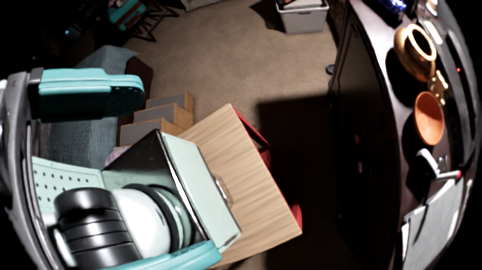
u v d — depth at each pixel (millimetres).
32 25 1680
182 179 353
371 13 411
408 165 317
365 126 642
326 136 1339
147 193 306
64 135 1267
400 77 360
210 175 498
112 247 169
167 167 341
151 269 55
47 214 148
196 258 69
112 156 983
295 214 624
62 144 1260
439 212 216
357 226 716
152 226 259
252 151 551
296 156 1371
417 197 287
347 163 975
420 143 313
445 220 185
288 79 1505
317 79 1441
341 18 1184
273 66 1562
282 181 1218
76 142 1172
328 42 1474
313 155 1338
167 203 312
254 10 1747
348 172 955
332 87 1162
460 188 179
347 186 975
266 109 1504
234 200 534
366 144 651
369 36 403
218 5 1893
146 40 2087
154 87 1861
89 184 339
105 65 1264
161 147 354
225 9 1849
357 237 687
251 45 1661
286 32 1572
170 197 327
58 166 269
